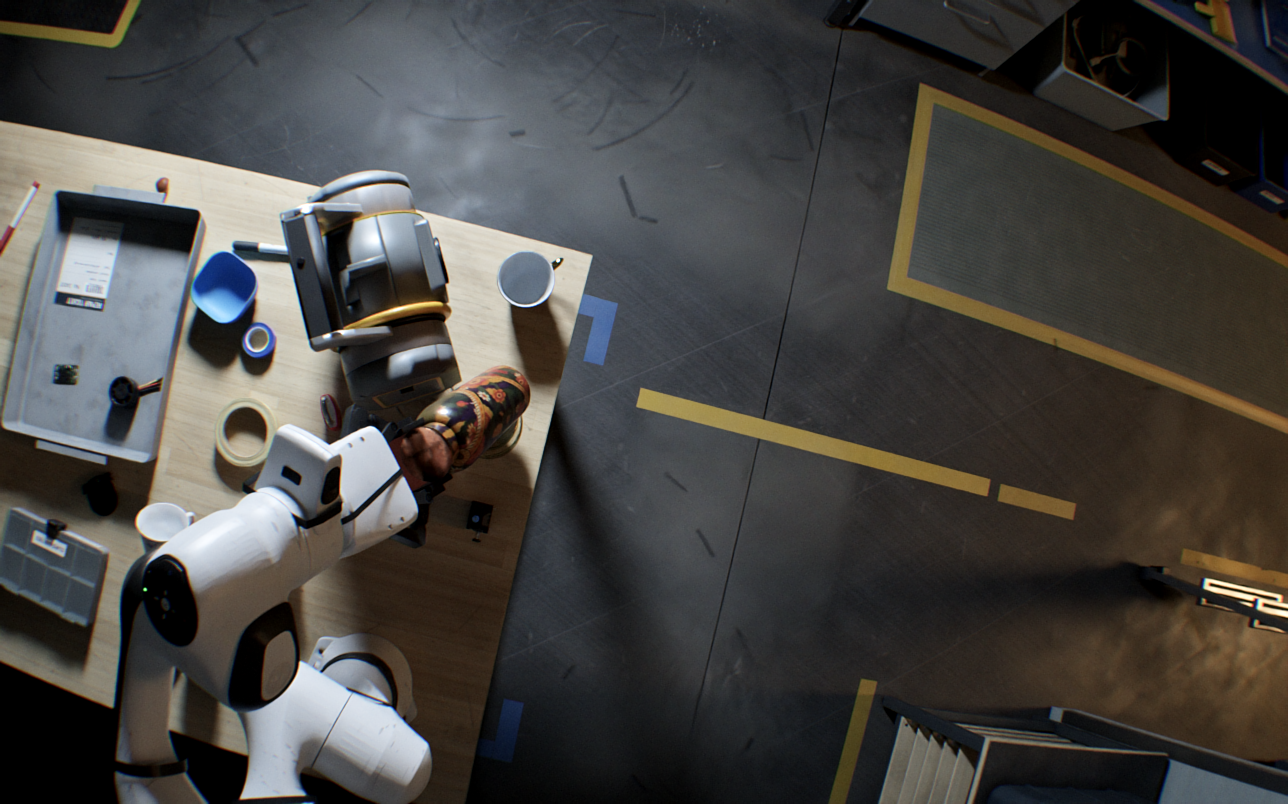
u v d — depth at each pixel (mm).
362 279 1078
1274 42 1953
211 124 2181
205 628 621
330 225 1095
